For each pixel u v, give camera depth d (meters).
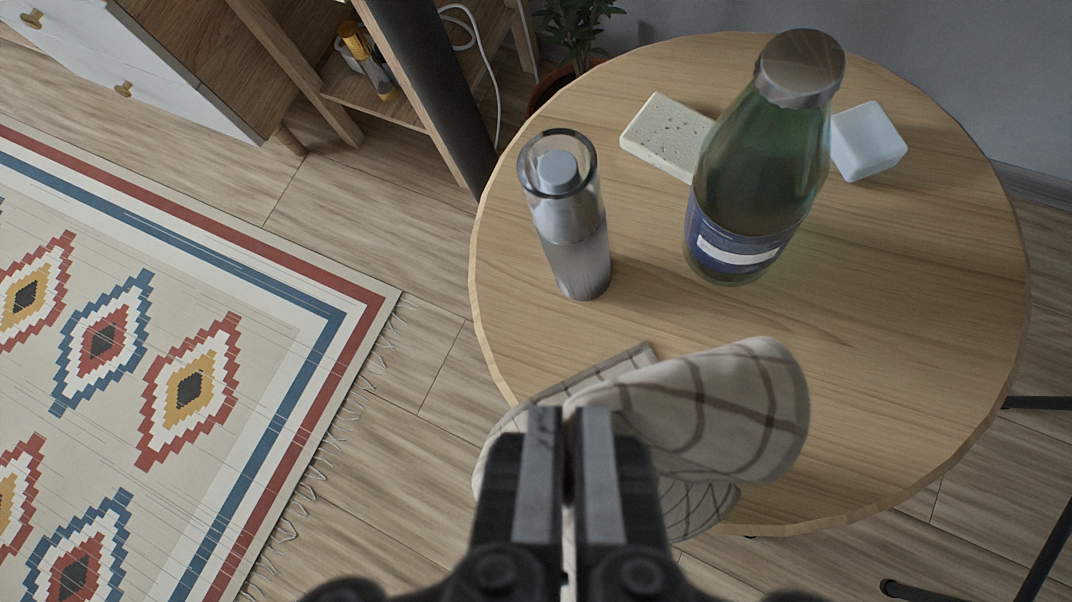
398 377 1.048
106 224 1.250
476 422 1.001
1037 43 0.739
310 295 1.121
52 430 1.119
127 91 1.051
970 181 0.342
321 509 0.998
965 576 0.827
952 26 0.768
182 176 1.265
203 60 0.906
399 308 1.089
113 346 1.155
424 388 1.034
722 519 0.308
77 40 0.956
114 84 1.126
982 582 0.822
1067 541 0.821
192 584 0.988
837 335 0.327
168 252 1.203
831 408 0.316
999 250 0.327
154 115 1.331
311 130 1.249
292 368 1.080
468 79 1.008
